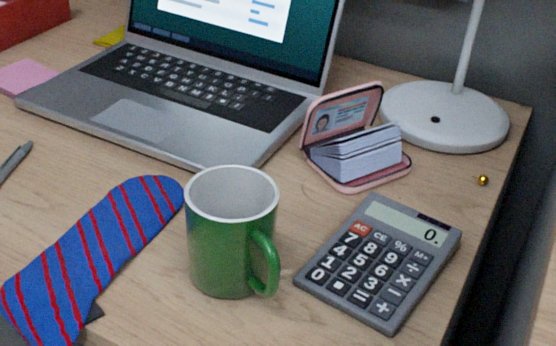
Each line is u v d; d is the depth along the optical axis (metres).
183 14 0.925
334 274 0.600
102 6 1.117
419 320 0.575
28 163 0.731
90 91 0.839
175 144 0.752
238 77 0.895
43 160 0.738
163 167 0.741
